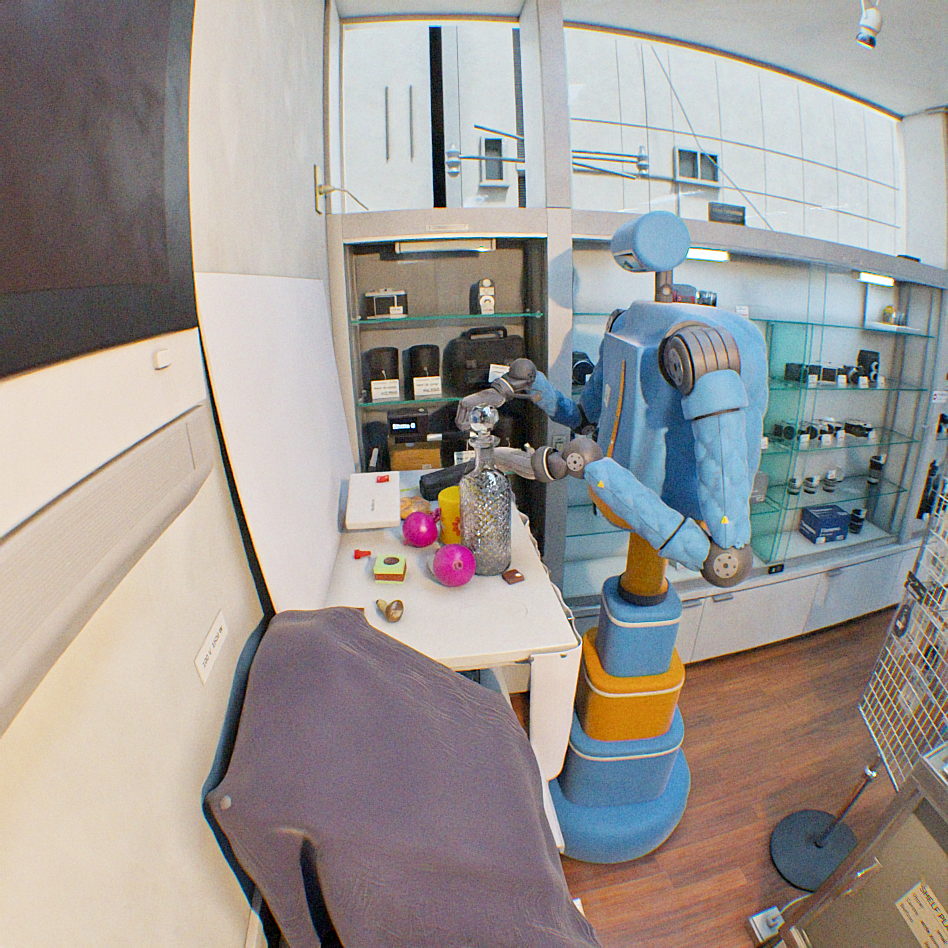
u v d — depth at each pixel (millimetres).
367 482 1075
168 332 242
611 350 1071
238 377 577
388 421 1353
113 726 271
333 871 324
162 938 232
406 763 452
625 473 824
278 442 715
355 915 320
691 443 857
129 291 198
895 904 494
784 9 1028
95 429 178
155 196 213
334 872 324
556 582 1757
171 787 325
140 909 224
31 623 127
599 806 1265
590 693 1201
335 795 363
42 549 139
